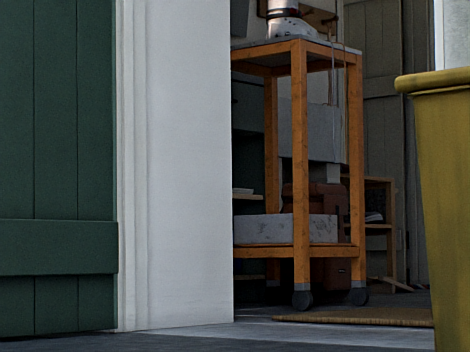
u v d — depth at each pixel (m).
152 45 2.579
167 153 2.604
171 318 2.591
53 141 2.266
